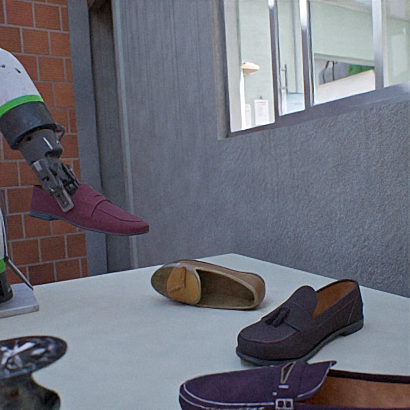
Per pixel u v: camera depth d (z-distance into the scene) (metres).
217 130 1.794
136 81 2.576
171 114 2.179
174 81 2.117
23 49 3.181
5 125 0.782
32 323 0.820
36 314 0.876
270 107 3.383
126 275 1.193
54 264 3.328
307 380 0.386
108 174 3.629
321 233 1.306
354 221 1.189
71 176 0.847
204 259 1.357
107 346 0.682
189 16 1.927
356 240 1.188
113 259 3.666
